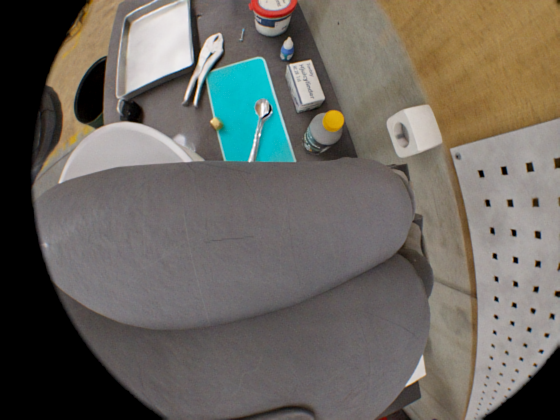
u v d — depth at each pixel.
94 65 0.731
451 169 0.325
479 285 0.285
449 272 0.385
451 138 0.306
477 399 0.258
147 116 0.532
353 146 0.649
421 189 0.417
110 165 0.272
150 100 0.537
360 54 0.458
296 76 0.561
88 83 0.766
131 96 0.507
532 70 0.149
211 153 0.568
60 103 0.127
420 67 0.314
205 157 0.564
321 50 0.639
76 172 0.198
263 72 0.610
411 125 0.316
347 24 0.454
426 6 0.245
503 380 0.197
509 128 0.206
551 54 0.117
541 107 0.154
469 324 0.337
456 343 0.384
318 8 0.549
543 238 0.168
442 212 0.373
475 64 0.220
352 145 0.648
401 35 0.321
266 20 0.543
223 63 0.591
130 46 0.518
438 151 0.343
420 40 0.289
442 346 0.445
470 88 0.242
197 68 0.555
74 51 1.096
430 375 0.532
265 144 0.596
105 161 0.253
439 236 0.396
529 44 0.138
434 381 0.507
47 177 0.991
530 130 0.165
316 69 0.646
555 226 0.150
